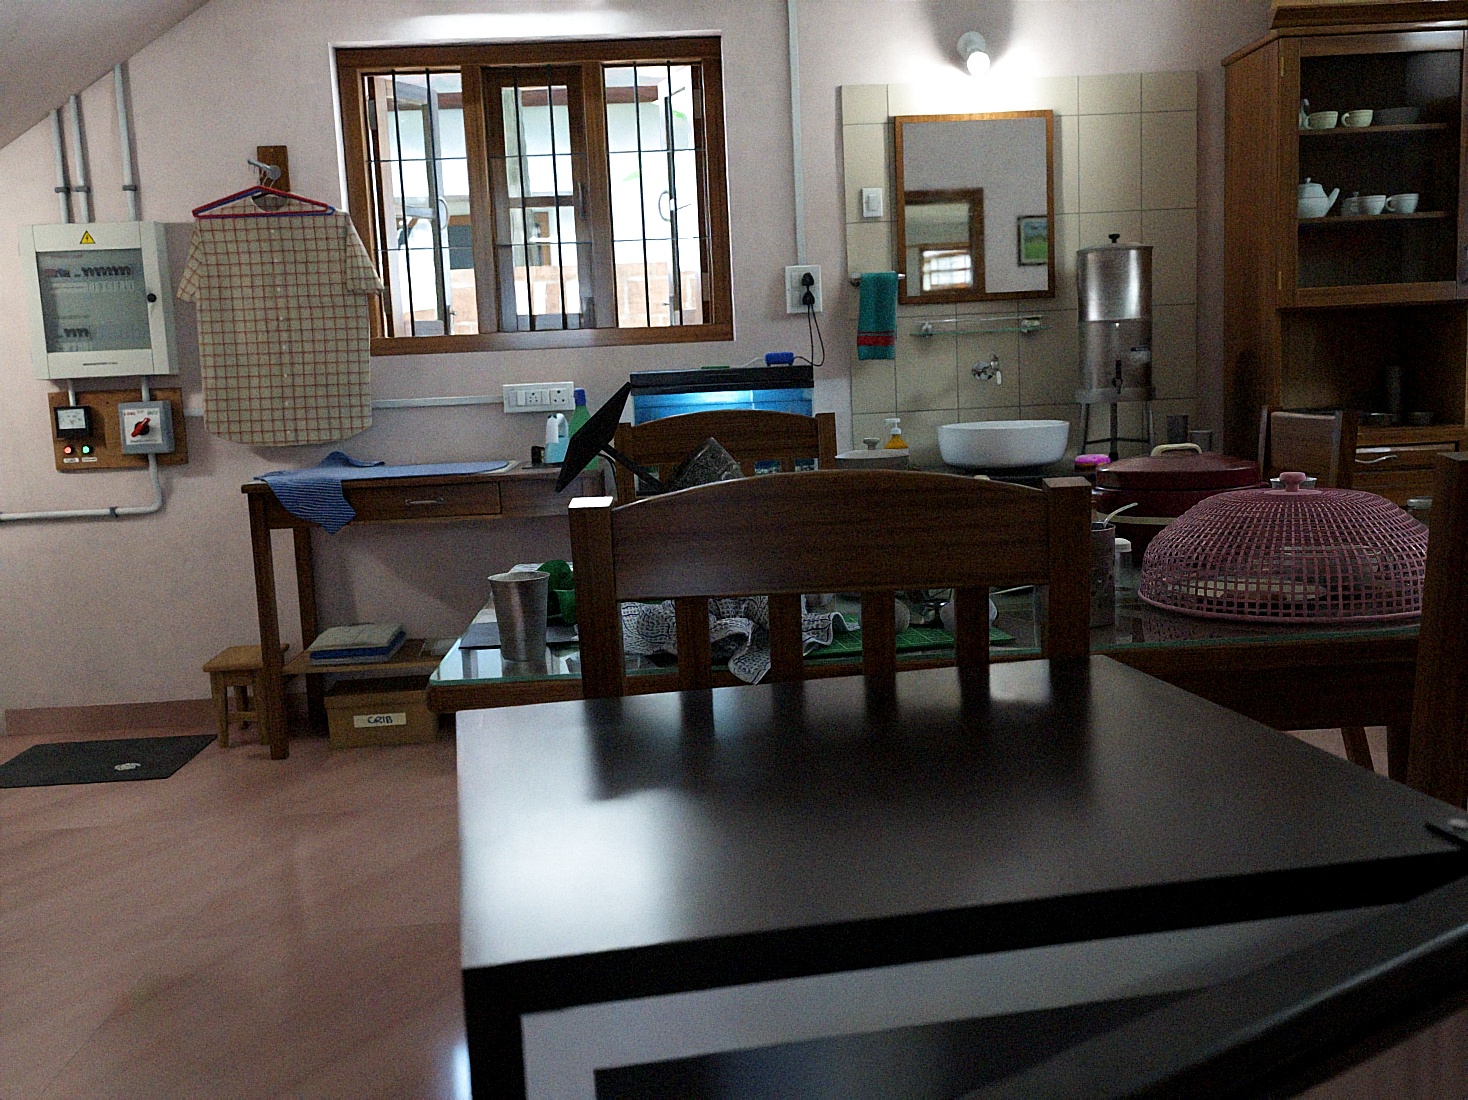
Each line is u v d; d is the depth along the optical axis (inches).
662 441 109.09
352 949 109.95
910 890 26.95
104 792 155.69
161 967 108.40
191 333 178.27
